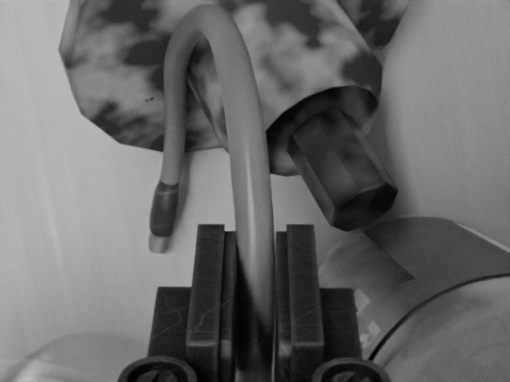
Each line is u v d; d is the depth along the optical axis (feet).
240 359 0.665
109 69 1.063
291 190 1.310
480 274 0.895
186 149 1.233
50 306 1.301
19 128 1.277
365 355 0.895
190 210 1.303
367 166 0.965
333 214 0.963
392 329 0.895
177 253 1.307
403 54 1.303
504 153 1.326
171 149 1.171
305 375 0.547
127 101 1.114
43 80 1.273
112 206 1.295
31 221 1.289
